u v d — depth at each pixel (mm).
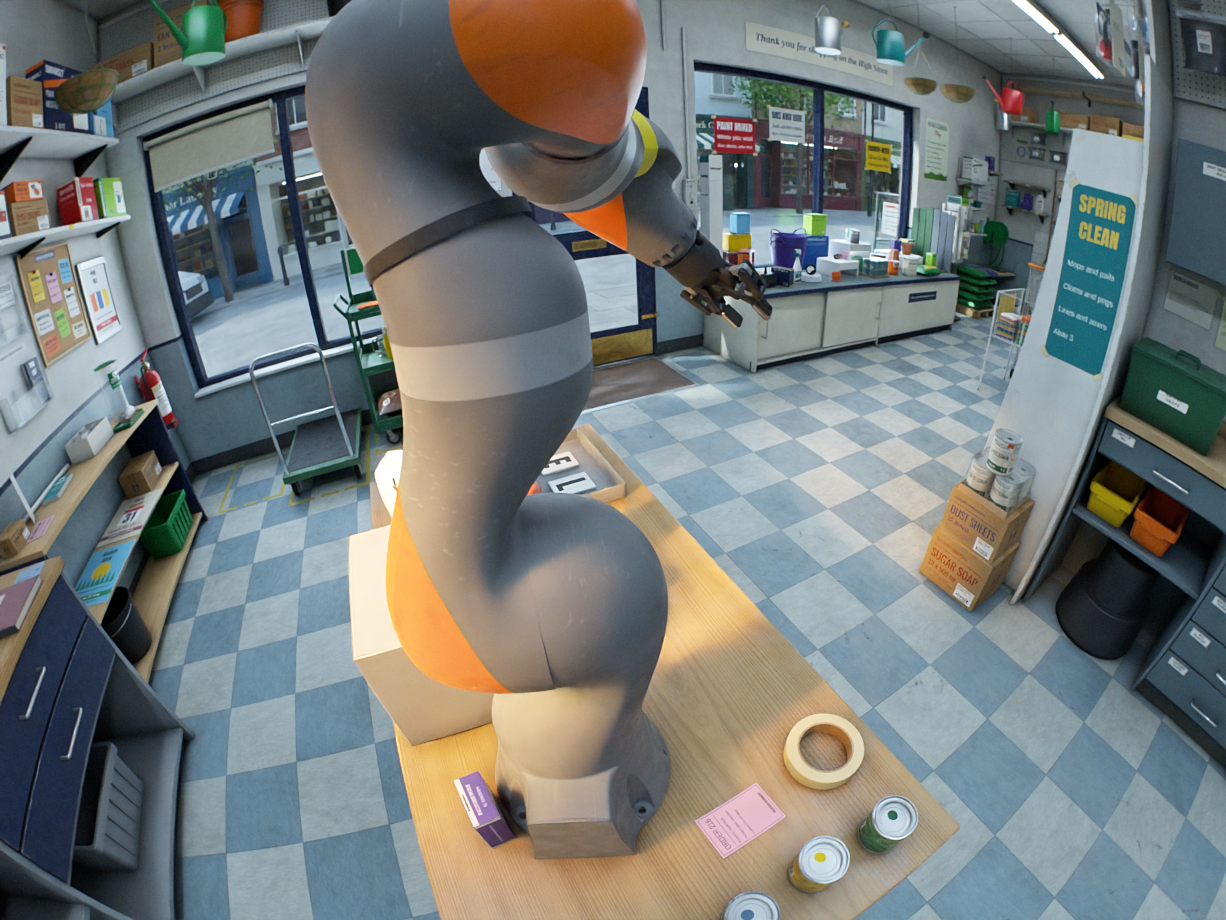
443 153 267
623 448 2900
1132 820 786
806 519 2276
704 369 3848
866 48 3525
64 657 744
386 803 1193
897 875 437
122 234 1975
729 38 3082
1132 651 1315
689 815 556
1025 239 5058
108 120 1401
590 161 358
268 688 1505
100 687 855
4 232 817
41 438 1241
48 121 907
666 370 3846
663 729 675
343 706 1482
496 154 390
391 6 189
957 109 4285
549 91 233
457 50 200
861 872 452
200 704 1385
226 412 2825
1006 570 1706
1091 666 1328
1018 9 2357
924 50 3753
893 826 457
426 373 285
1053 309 1347
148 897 653
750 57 3221
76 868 599
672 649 802
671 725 680
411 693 592
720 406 3300
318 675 1585
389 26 194
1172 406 1008
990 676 1421
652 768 561
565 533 386
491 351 278
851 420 3070
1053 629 1523
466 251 265
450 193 268
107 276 1845
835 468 2620
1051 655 1425
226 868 885
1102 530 1311
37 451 1204
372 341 2966
